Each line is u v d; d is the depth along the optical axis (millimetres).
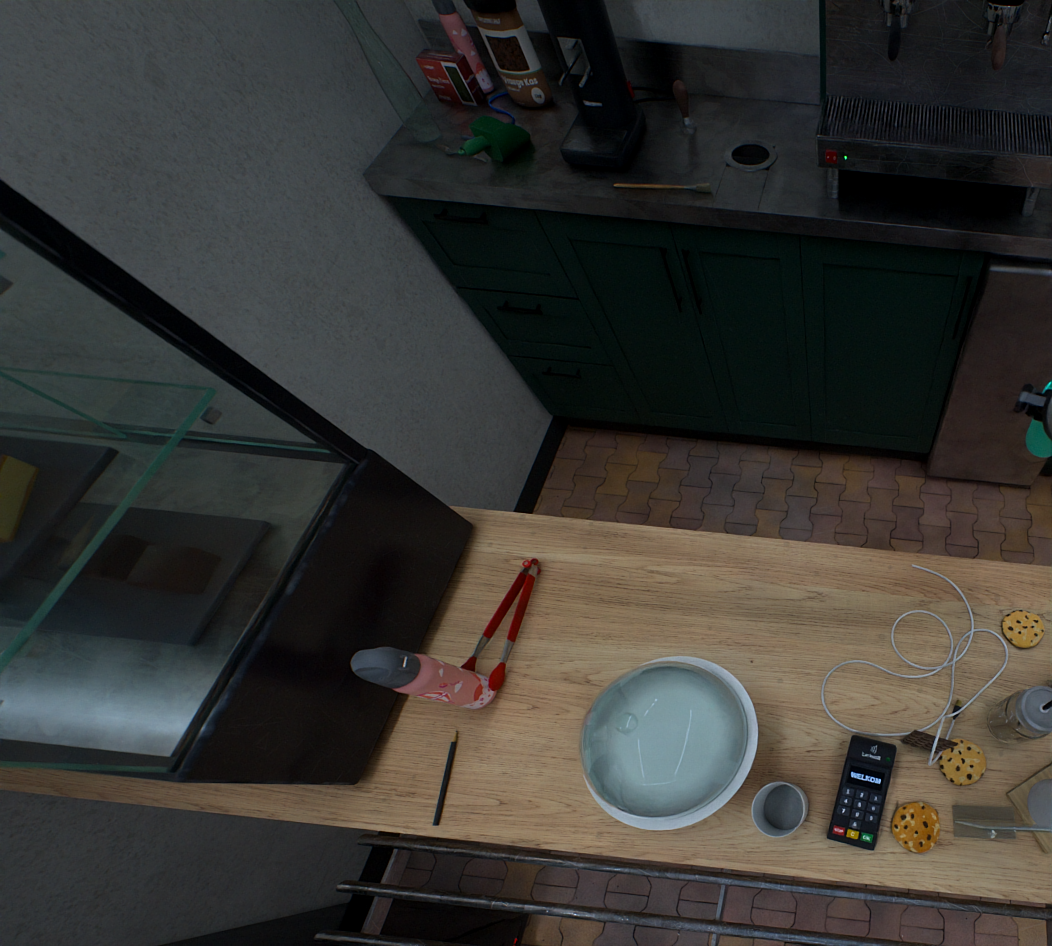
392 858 749
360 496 601
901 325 1390
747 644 740
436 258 1335
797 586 778
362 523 606
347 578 595
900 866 634
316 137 1054
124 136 794
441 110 1244
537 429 1851
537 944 1361
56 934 810
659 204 1134
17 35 689
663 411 1817
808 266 1253
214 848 1007
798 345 1480
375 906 726
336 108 1086
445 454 1459
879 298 1321
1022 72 1021
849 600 772
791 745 687
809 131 1256
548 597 759
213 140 897
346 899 1299
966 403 1568
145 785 644
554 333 1536
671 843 637
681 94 1169
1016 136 1044
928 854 640
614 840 636
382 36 1165
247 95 937
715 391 1689
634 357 1593
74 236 370
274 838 1115
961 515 1924
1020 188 1190
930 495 1955
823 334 1436
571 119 1245
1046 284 1191
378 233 1203
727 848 636
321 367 1110
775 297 1348
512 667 717
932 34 983
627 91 1157
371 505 615
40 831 783
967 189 1182
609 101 1139
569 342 1563
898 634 753
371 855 1356
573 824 642
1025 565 804
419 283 1322
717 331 1462
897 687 722
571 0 990
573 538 799
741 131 1247
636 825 560
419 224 1253
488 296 1429
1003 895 625
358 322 1178
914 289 1288
